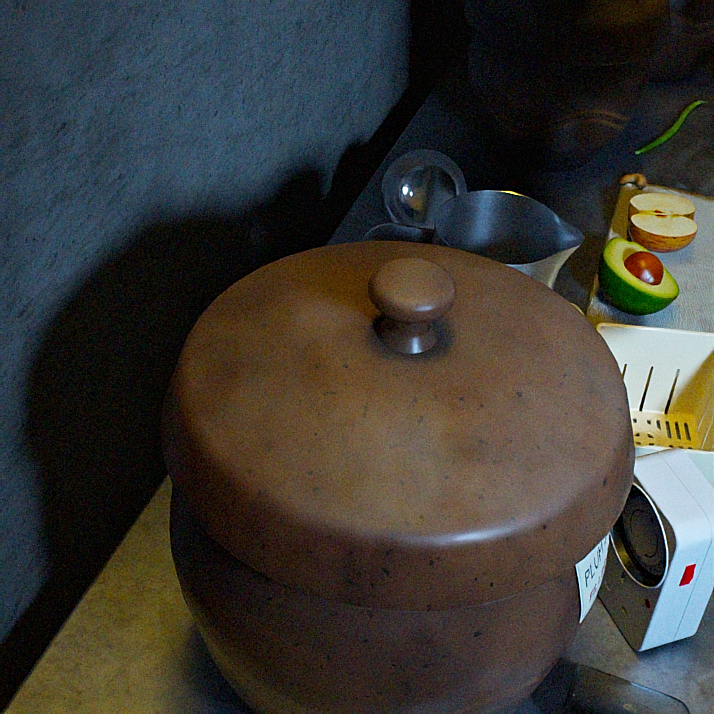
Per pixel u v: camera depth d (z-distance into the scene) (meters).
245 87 0.964
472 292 0.620
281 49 1.018
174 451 0.581
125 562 0.819
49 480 0.818
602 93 1.143
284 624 0.573
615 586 0.790
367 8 1.220
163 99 0.827
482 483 0.534
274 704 0.621
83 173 0.748
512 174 1.235
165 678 0.750
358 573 0.525
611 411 0.583
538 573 0.543
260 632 0.583
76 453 0.848
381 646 0.564
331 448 0.539
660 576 0.746
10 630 0.823
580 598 0.610
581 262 1.121
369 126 1.346
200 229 0.954
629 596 0.775
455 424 0.547
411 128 1.297
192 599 0.621
